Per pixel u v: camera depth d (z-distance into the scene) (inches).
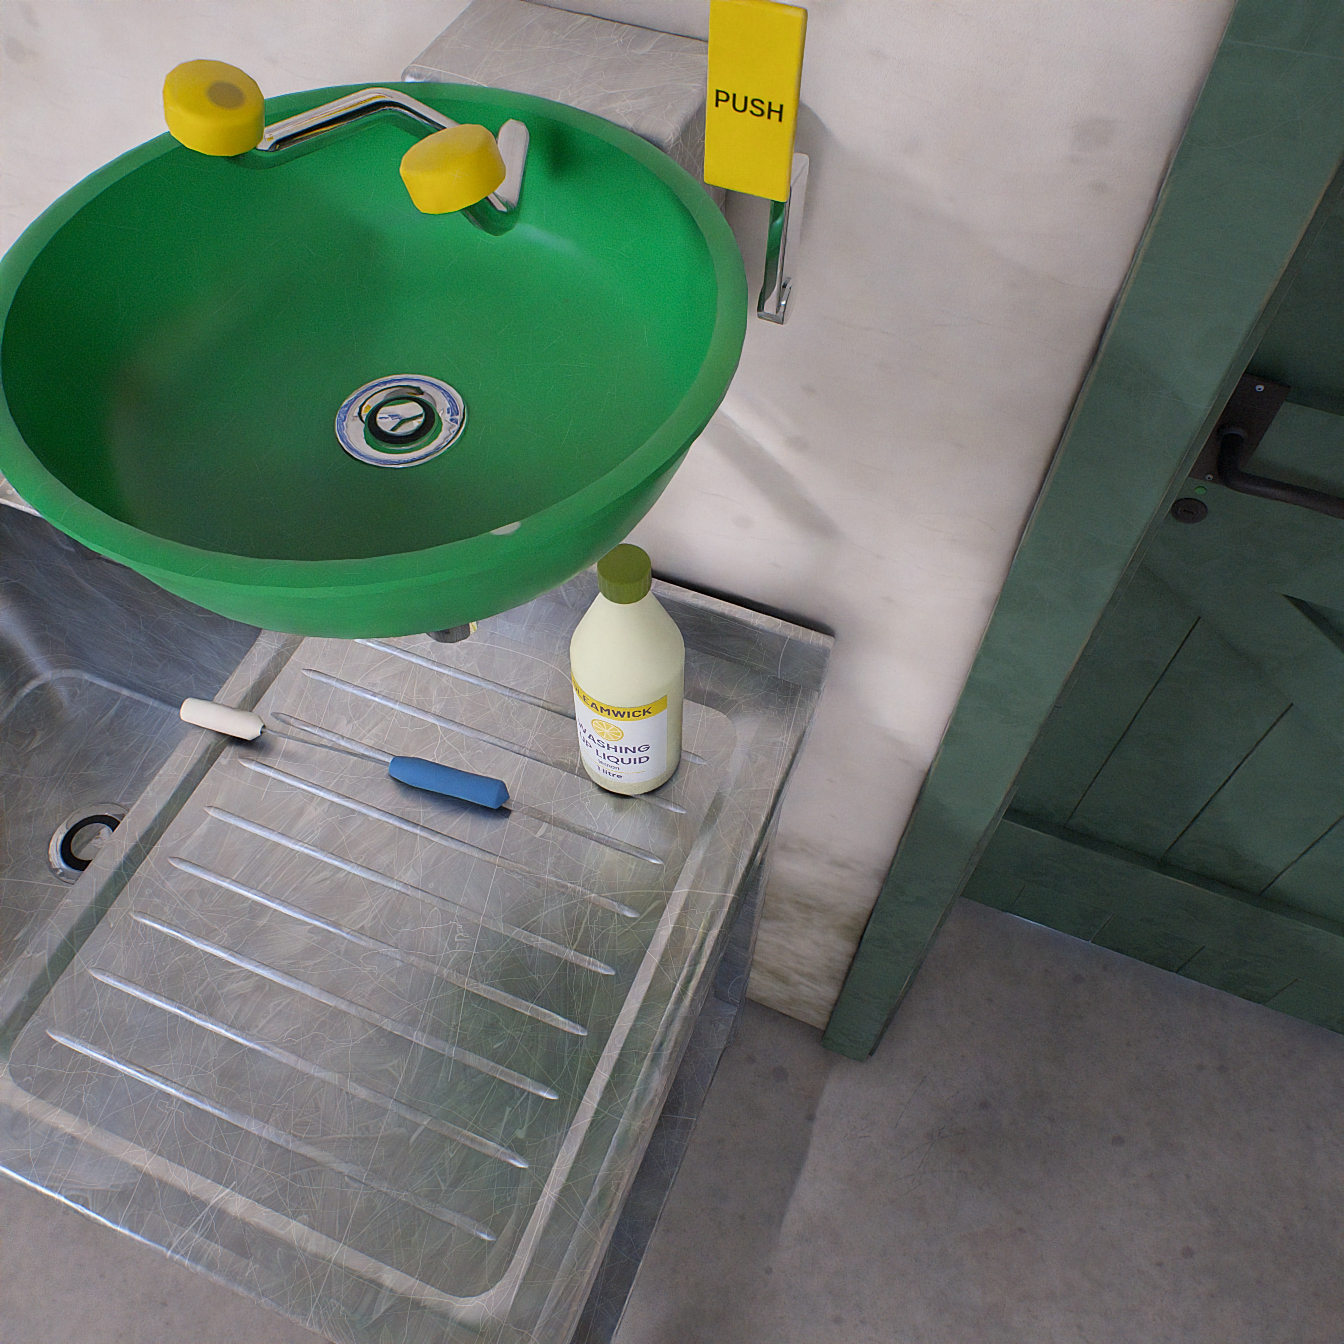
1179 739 50.38
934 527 30.72
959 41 20.83
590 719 31.53
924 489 29.77
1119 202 22.03
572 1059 30.26
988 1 20.15
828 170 23.80
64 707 48.88
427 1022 30.76
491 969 31.59
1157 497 26.01
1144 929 64.12
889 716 38.40
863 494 30.75
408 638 37.77
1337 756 47.40
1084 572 28.66
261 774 34.89
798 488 31.59
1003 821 59.52
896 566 32.51
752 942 51.45
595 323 21.50
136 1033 30.51
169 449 19.63
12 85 31.23
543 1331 26.52
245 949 31.83
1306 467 36.52
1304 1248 59.19
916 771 40.15
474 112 21.12
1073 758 54.37
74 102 30.81
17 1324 56.65
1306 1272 58.57
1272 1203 60.36
